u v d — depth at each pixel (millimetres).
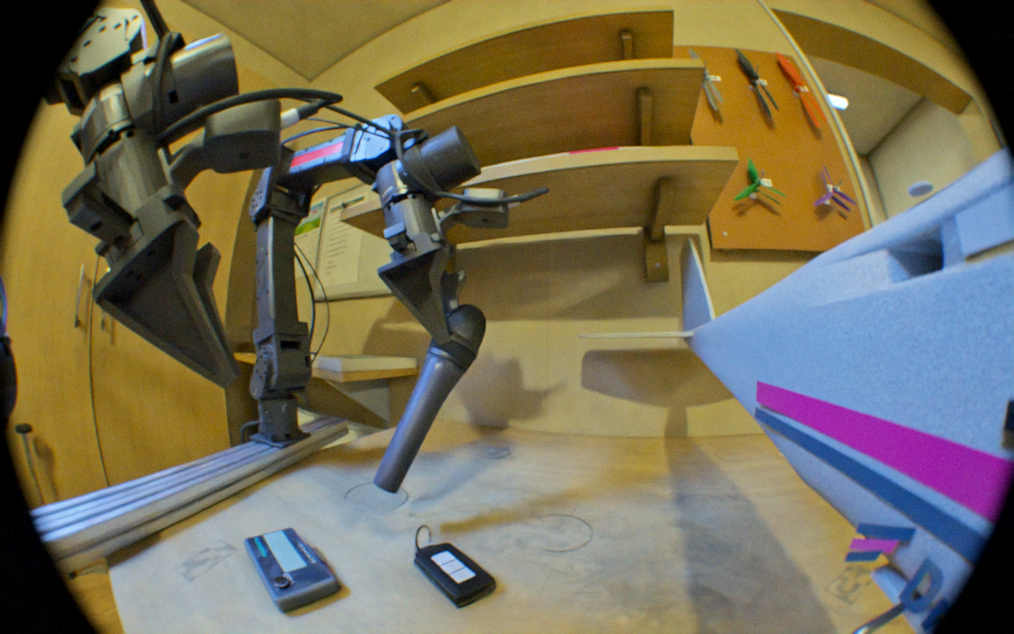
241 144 106
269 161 136
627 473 373
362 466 370
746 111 468
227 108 82
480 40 443
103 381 306
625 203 456
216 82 86
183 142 496
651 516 255
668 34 376
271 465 286
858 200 384
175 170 82
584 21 384
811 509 180
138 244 59
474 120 489
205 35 507
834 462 55
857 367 52
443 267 264
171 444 500
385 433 538
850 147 374
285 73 1044
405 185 283
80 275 224
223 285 738
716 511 238
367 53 1029
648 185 390
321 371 526
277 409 325
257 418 1053
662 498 290
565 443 522
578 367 603
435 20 889
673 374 537
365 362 567
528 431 604
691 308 435
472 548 217
